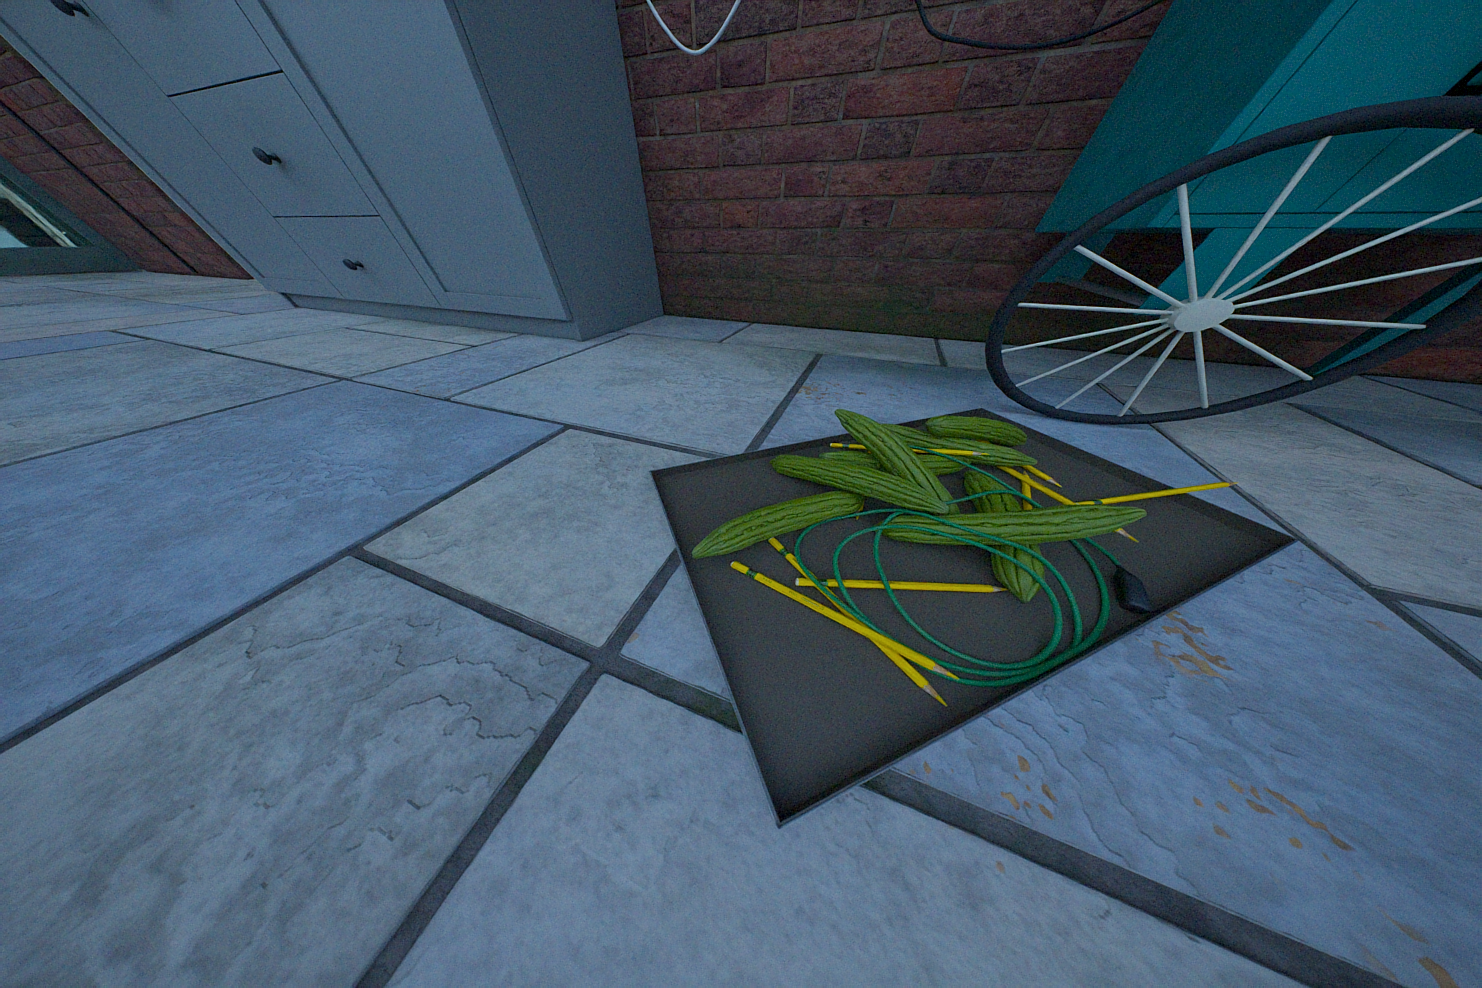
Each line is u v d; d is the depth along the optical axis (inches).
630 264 37.52
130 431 18.63
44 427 18.93
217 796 6.63
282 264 41.55
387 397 22.72
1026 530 10.04
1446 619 9.97
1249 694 8.26
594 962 5.16
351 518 13.09
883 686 8.26
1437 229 13.06
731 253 38.16
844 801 6.65
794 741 7.35
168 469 15.70
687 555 11.60
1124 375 27.58
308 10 20.90
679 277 42.33
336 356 30.13
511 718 7.75
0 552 11.59
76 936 5.31
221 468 15.79
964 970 5.13
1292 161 12.20
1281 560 11.75
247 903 5.58
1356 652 9.12
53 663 8.62
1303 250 24.70
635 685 8.39
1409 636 9.51
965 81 24.23
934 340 37.07
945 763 7.13
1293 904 5.65
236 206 36.50
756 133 29.92
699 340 36.20
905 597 10.31
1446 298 22.26
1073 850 6.23
